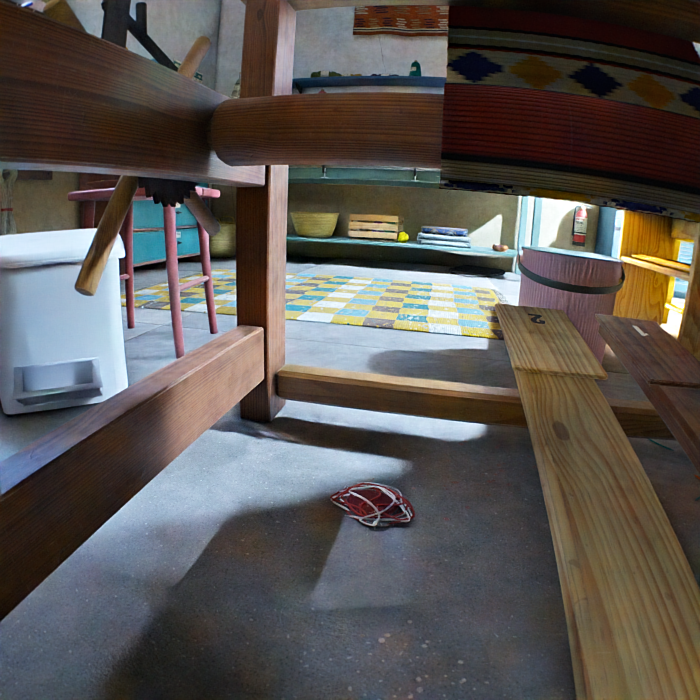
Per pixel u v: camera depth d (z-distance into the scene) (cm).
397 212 368.9
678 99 50.0
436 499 60.8
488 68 56.0
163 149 41.7
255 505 57.6
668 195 38.8
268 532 52.4
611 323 57.1
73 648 31.4
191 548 48.1
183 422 52.4
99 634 33.8
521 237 343.0
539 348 48.5
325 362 117.0
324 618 39.9
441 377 109.7
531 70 54.9
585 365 44.4
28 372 72.7
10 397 72.1
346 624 39.2
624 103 37.6
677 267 121.8
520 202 344.0
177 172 45.0
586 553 22.4
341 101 43.7
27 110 24.3
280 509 57.2
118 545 46.6
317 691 31.5
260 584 43.8
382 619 40.0
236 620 38.6
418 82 323.4
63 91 27.1
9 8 19.7
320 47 340.8
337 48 338.3
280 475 65.3
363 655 35.6
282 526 53.8
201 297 191.9
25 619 32.9
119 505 40.2
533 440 35.8
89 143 31.3
